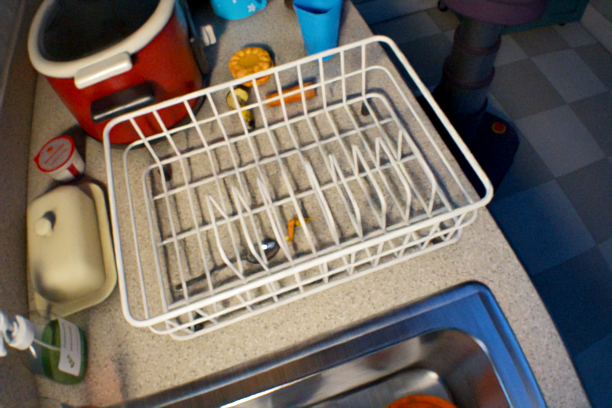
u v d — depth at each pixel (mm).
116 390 466
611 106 1718
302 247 532
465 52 1039
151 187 600
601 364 1215
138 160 626
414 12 2104
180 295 516
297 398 532
